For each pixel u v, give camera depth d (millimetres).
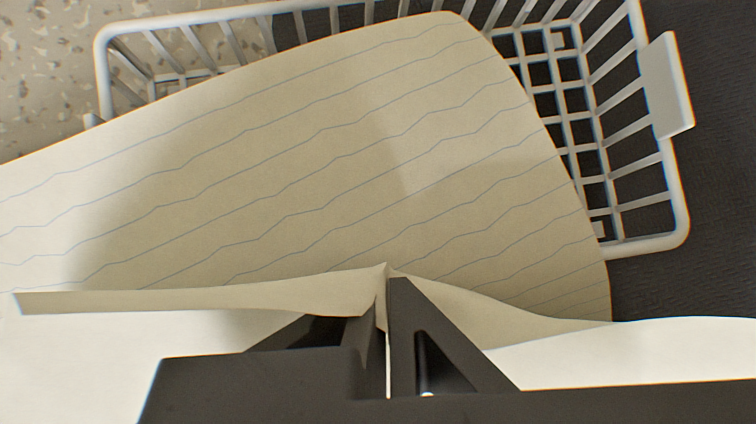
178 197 139
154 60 203
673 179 161
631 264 200
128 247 140
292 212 144
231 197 141
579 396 72
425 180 148
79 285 144
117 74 201
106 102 156
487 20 195
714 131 208
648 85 162
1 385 125
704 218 204
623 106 208
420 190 148
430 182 148
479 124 150
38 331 118
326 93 147
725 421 68
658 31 212
